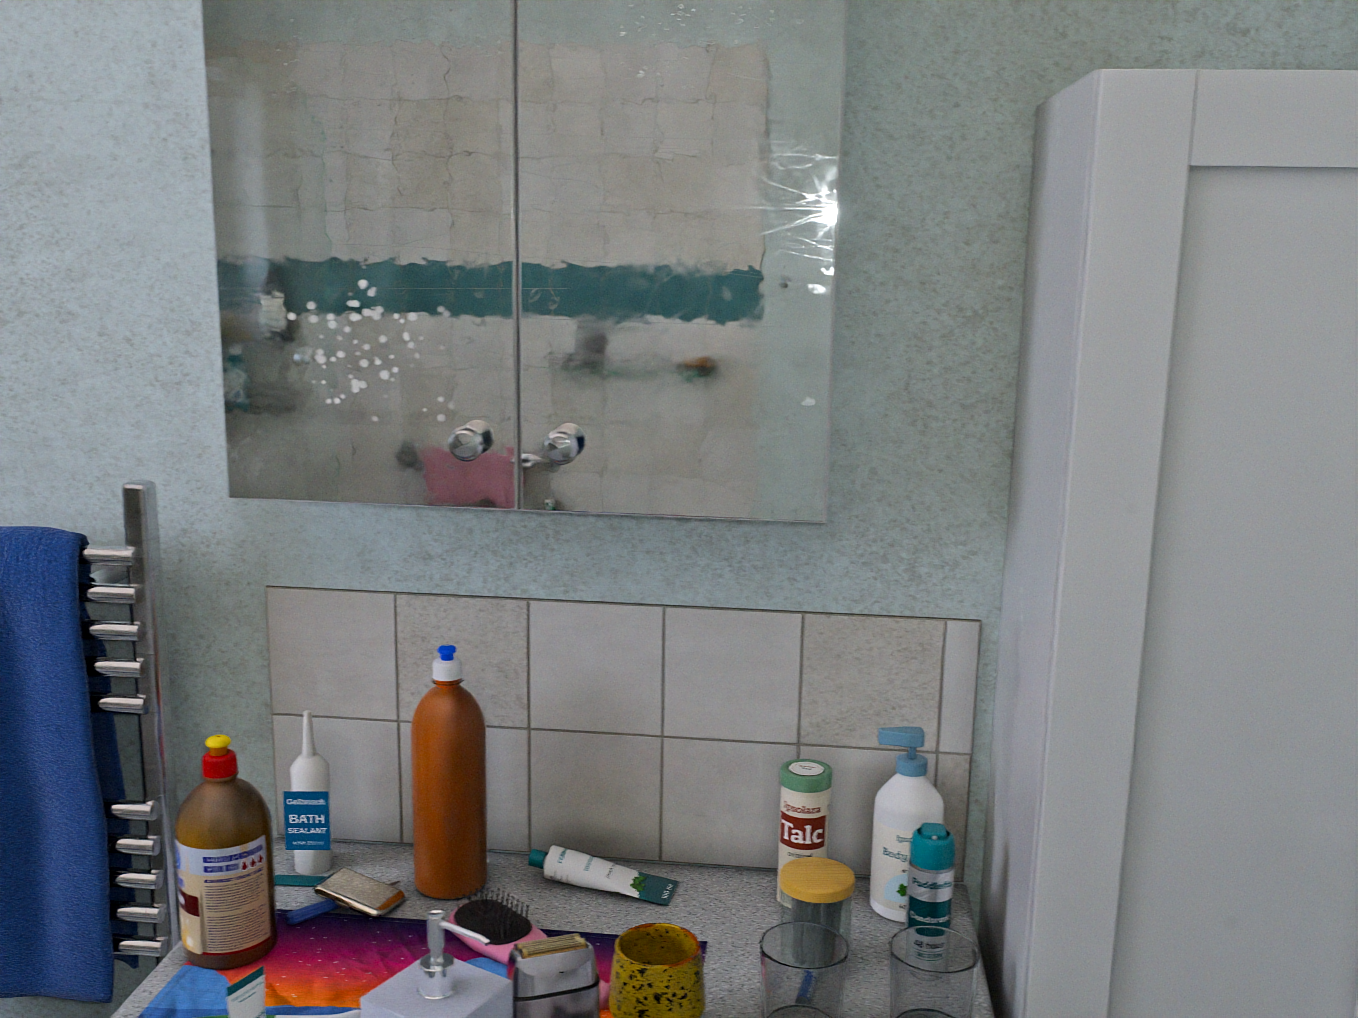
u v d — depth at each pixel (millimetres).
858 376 1381
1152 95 994
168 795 1480
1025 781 1206
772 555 1431
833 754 1463
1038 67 1299
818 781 1384
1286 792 1102
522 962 1077
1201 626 1081
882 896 1395
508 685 1489
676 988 1146
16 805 1471
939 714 1441
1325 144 987
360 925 1367
